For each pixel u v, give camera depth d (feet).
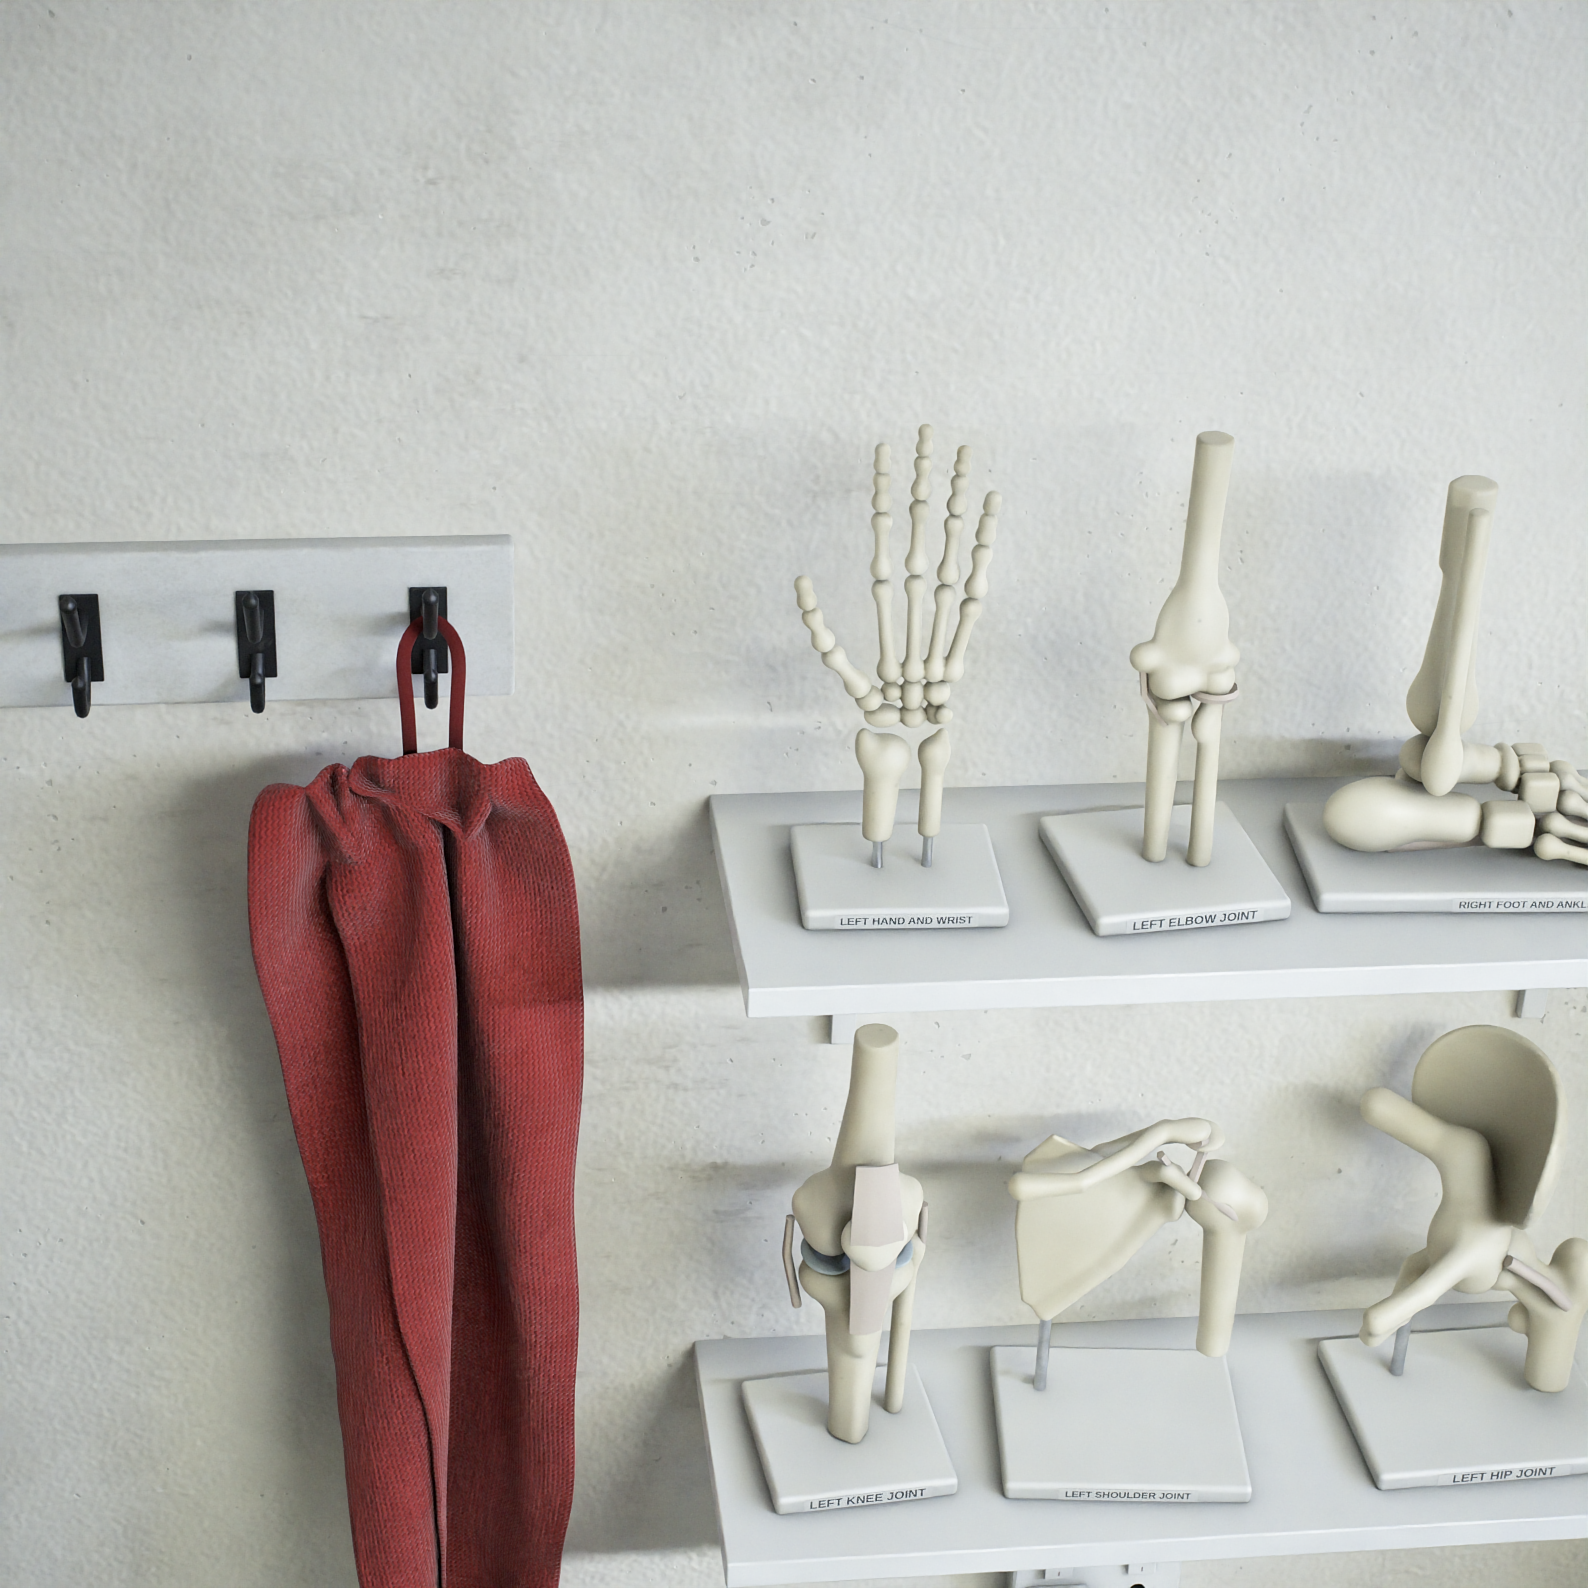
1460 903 6.445
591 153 6.053
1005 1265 7.462
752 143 6.080
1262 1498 7.080
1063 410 6.423
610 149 6.053
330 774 6.285
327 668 6.451
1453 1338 7.492
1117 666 6.722
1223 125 6.171
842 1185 6.785
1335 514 6.607
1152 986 6.247
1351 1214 7.507
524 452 6.332
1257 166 6.219
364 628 6.418
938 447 6.430
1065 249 6.256
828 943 6.289
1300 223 6.287
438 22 5.899
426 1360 6.877
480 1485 7.511
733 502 6.437
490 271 6.143
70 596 6.302
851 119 6.079
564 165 6.058
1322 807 6.708
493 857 6.448
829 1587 7.886
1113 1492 7.034
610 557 6.465
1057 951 6.294
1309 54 6.121
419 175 6.035
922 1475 7.035
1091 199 6.213
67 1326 7.236
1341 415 6.499
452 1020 6.532
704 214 6.137
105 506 6.285
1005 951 6.287
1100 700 6.757
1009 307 6.302
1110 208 6.226
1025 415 6.418
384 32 5.896
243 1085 6.977
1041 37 6.044
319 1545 7.633
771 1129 7.196
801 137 6.085
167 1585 7.639
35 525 6.288
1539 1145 7.009
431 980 6.467
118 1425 7.389
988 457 6.454
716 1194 7.266
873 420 6.385
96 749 6.541
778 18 5.968
